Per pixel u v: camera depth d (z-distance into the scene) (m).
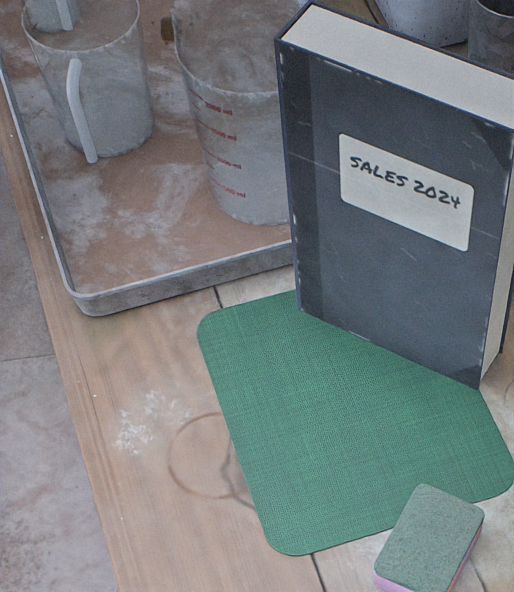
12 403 2.010
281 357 1.034
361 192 0.879
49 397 2.016
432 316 0.961
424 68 0.784
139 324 1.056
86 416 1.006
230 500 0.964
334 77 0.795
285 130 0.867
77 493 1.920
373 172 0.854
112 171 1.147
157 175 1.145
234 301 1.070
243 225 1.112
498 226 0.831
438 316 0.957
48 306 1.066
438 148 0.799
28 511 1.903
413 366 1.030
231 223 1.113
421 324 0.979
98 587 1.835
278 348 1.039
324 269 0.987
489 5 1.145
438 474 0.974
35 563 1.856
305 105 0.833
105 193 1.132
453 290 0.918
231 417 1.002
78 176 1.144
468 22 1.218
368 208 0.890
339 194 0.895
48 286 1.078
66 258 1.086
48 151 1.161
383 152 0.831
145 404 1.012
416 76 0.780
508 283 0.944
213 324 1.053
